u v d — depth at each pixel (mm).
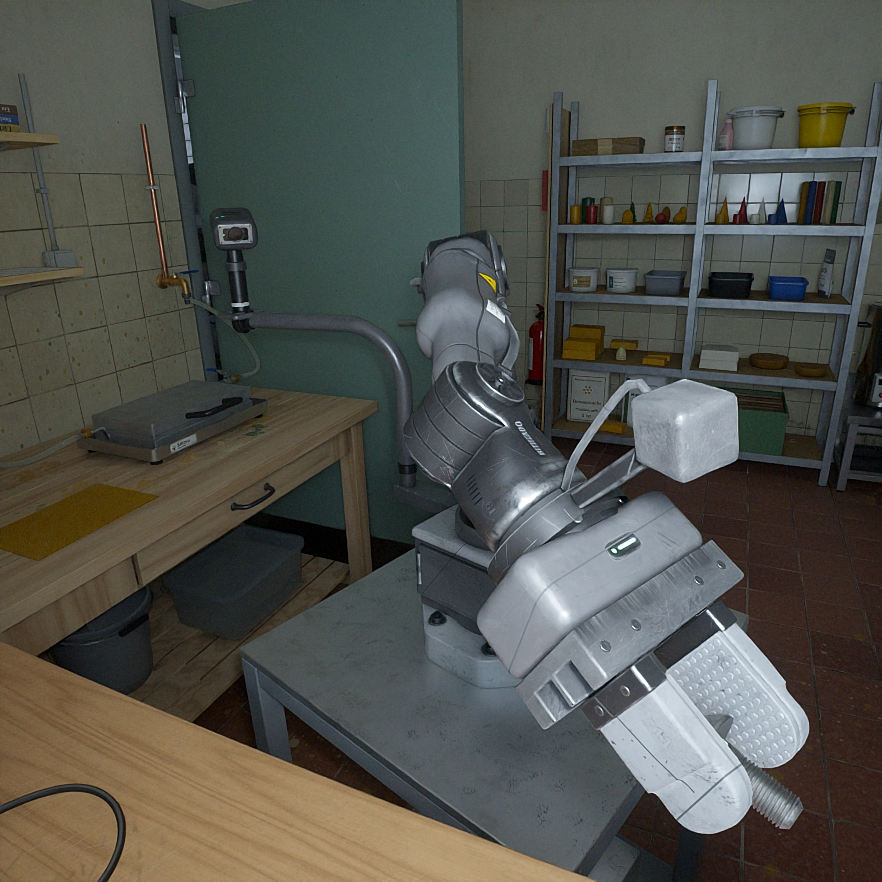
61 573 1131
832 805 1540
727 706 254
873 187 2769
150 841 554
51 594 1101
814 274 3337
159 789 606
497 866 527
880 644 2103
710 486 3314
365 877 521
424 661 893
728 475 3438
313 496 2486
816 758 1678
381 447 2273
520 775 708
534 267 3953
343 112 1923
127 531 1278
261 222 2175
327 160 1997
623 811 689
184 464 1609
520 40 3559
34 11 1669
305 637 949
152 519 1325
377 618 989
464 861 533
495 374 303
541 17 3475
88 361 1970
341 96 1909
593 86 3484
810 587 2429
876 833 1461
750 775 231
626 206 3618
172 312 2250
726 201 3250
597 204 3681
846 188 3152
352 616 996
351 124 1925
